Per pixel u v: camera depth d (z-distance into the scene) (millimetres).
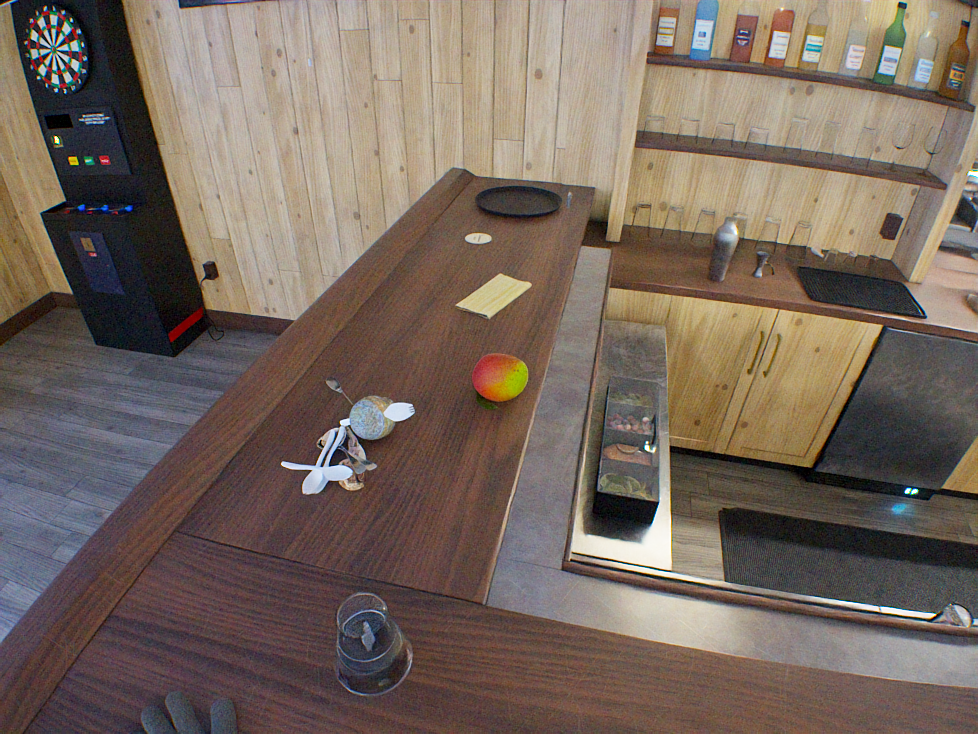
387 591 864
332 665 769
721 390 2303
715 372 2257
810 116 2063
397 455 1104
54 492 2402
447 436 1149
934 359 1952
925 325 1886
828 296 2000
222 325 3530
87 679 730
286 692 735
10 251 3363
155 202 2893
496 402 1240
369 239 2915
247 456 1098
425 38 2244
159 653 770
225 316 3475
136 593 847
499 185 2459
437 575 888
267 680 748
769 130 2137
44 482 2449
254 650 782
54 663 731
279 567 896
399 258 1821
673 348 2230
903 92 1749
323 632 808
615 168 2387
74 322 3616
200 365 3204
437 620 827
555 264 1810
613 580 915
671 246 2341
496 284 1675
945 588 2027
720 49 2002
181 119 2710
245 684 741
